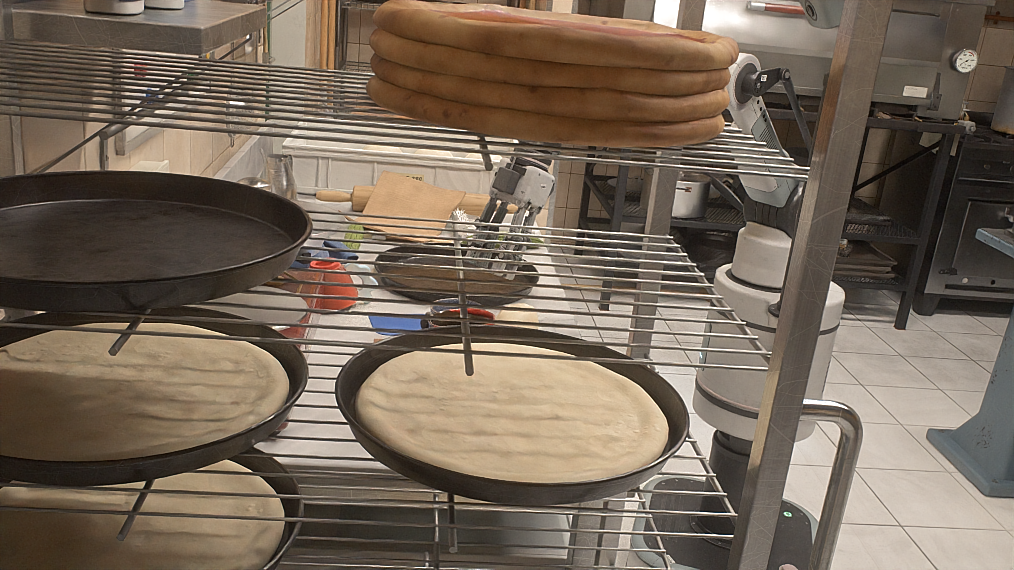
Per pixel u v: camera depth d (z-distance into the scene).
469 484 0.713
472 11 0.837
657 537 0.956
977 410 3.707
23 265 0.712
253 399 0.817
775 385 0.638
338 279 1.591
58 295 0.626
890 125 4.105
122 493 0.911
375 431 0.779
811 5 1.735
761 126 1.865
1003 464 3.093
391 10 0.687
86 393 0.802
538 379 0.918
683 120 0.668
